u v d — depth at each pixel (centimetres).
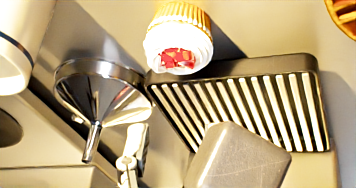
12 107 56.3
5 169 74.6
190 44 39.7
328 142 52.9
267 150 13.2
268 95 49.9
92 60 50.8
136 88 51.4
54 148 65.7
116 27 45.8
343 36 42.7
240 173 13.0
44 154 68.1
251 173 13.0
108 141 69.6
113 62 50.8
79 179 68.6
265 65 43.5
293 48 45.0
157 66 41.5
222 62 45.5
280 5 40.3
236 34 44.3
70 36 48.2
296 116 52.9
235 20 42.6
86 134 68.5
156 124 62.8
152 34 40.4
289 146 54.9
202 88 46.9
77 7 44.1
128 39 47.2
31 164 72.2
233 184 12.9
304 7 40.1
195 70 42.6
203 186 12.8
